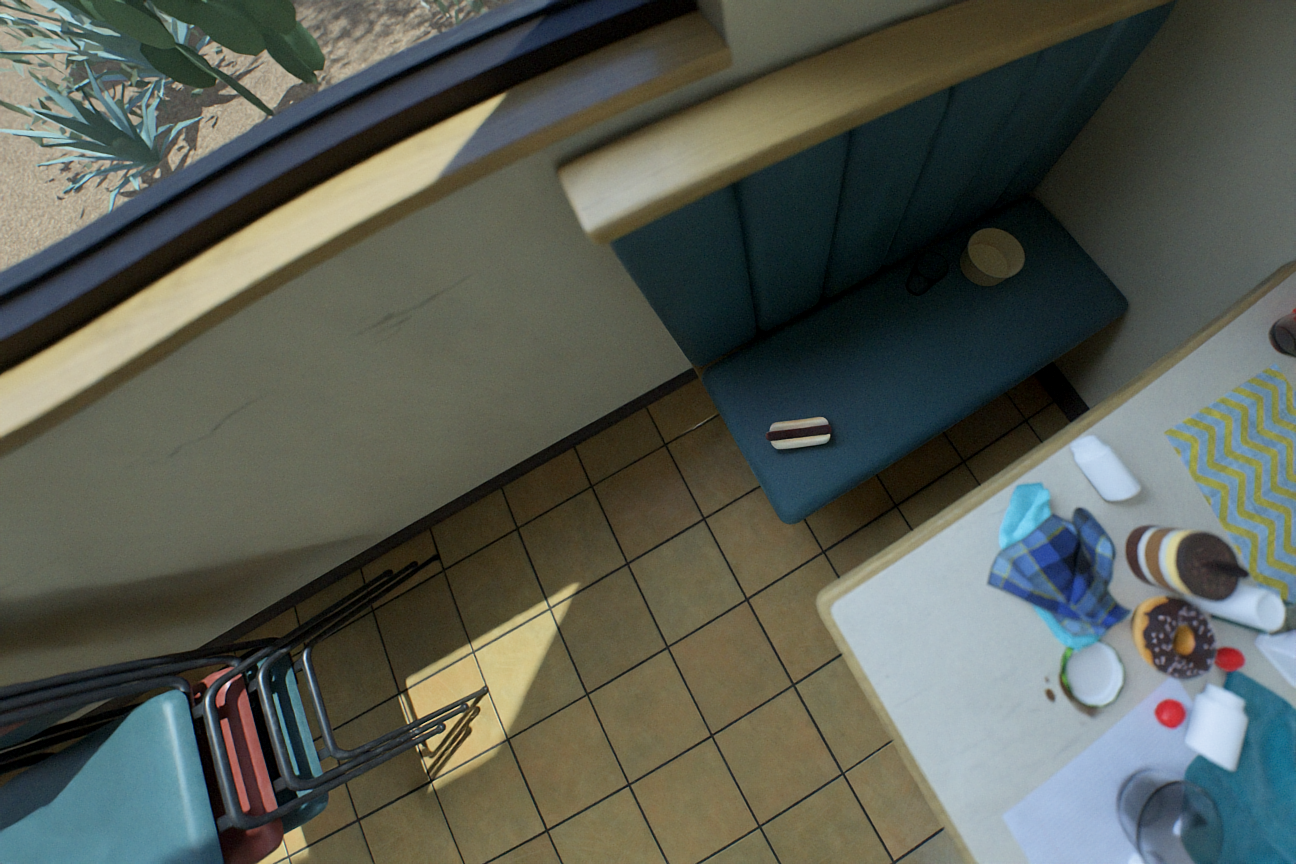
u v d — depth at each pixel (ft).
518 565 3.774
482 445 2.958
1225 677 1.345
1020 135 2.117
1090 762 1.288
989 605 1.440
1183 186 2.204
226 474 1.668
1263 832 1.160
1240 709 1.198
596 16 1.180
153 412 1.201
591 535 3.844
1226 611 1.253
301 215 1.089
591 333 2.418
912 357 2.701
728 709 3.432
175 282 1.040
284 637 2.304
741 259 1.819
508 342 2.053
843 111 1.327
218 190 1.036
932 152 1.887
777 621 3.624
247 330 1.186
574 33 1.170
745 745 3.353
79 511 1.323
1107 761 1.287
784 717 3.410
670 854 3.124
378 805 3.200
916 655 1.400
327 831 3.128
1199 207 2.184
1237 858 1.173
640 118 1.343
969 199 2.544
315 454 1.936
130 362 0.987
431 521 3.775
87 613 1.876
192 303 1.018
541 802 3.231
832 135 1.388
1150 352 2.936
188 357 1.131
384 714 3.412
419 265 1.372
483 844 3.132
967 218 2.812
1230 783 1.211
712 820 3.195
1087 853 1.210
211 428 1.411
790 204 1.637
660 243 1.440
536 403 2.840
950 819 1.258
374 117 1.088
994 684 1.368
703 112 1.330
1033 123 2.070
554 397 2.912
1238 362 1.679
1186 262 2.402
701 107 1.337
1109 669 1.366
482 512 3.910
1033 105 1.905
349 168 1.132
